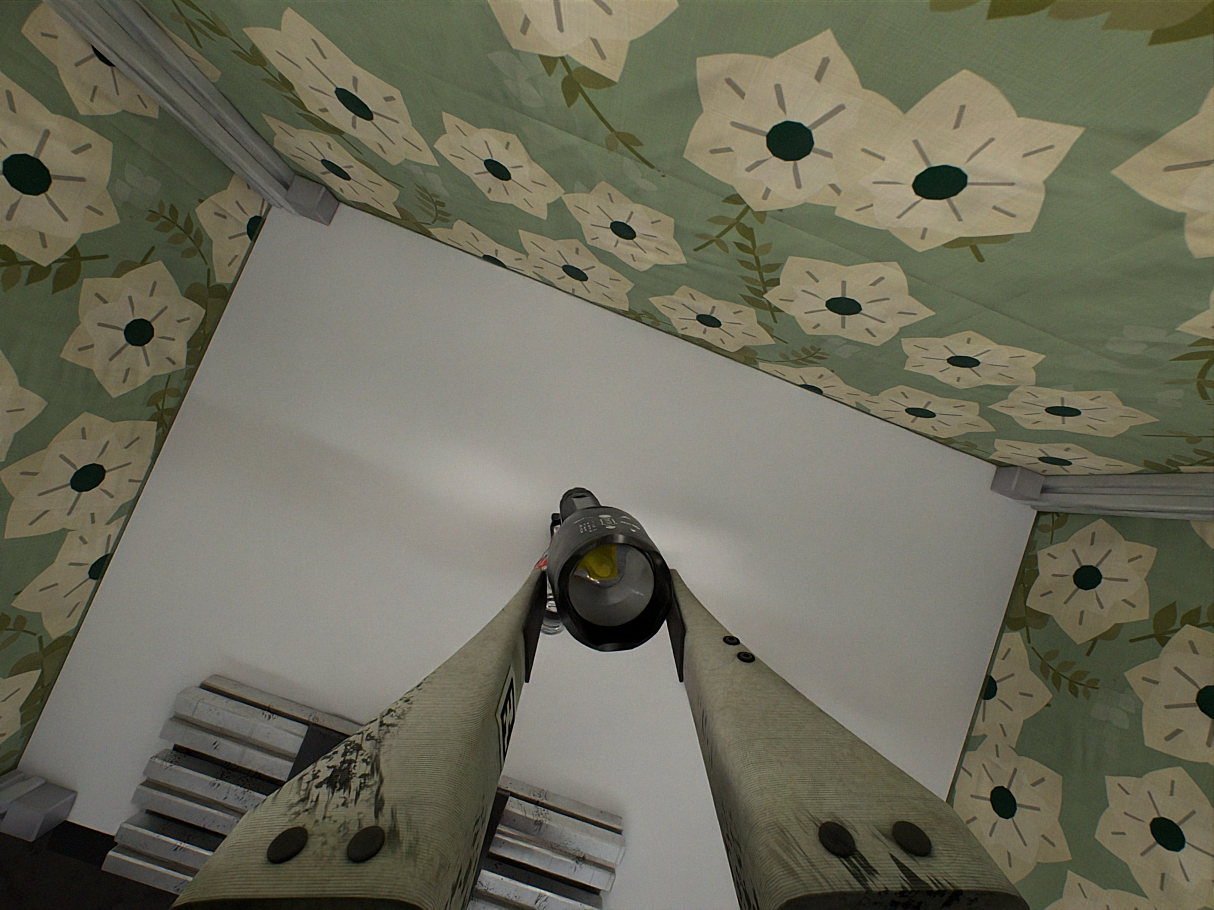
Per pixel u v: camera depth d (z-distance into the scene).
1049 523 0.471
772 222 0.258
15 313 0.299
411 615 0.442
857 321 0.322
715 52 0.178
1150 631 0.363
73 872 1.107
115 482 0.404
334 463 0.443
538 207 0.332
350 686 0.435
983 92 0.158
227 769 0.400
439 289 0.458
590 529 0.134
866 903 0.056
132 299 0.362
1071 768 0.379
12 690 0.385
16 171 0.275
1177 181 0.162
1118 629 0.384
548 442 0.458
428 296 0.457
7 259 0.286
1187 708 0.328
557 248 0.382
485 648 0.105
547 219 0.343
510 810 0.401
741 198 0.249
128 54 0.282
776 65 0.175
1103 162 0.165
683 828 0.449
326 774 0.071
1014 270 0.227
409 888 0.056
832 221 0.240
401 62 0.245
